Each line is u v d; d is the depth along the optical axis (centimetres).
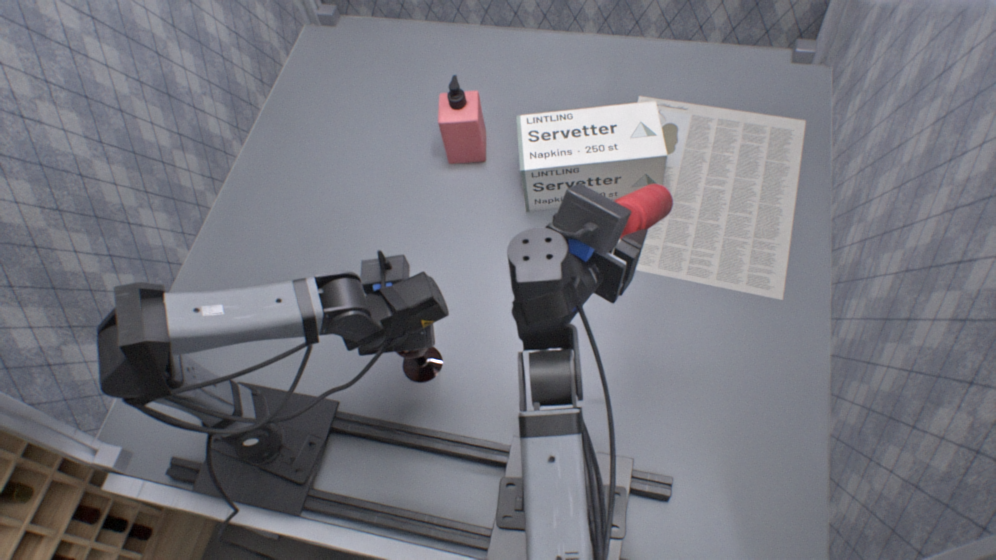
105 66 112.0
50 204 105.6
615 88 149.4
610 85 150.0
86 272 114.4
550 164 124.8
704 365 117.0
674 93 146.9
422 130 149.3
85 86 108.7
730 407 113.1
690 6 145.6
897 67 102.4
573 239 75.0
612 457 77.6
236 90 146.9
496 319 125.4
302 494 109.8
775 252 126.0
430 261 132.9
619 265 75.8
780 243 126.8
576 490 66.3
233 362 126.8
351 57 162.8
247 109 151.7
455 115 133.1
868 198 107.1
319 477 114.6
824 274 122.8
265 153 150.9
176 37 126.9
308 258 136.2
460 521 108.8
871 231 103.3
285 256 137.0
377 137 149.7
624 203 84.8
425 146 147.1
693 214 131.8
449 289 129.4
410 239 135.9
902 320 86.0
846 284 112.0
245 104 150.7
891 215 95.6
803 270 123.7
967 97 76.6
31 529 127.4
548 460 67.1
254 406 103.0
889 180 98.6
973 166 72.7
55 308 109.4
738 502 105.8
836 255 120.5
